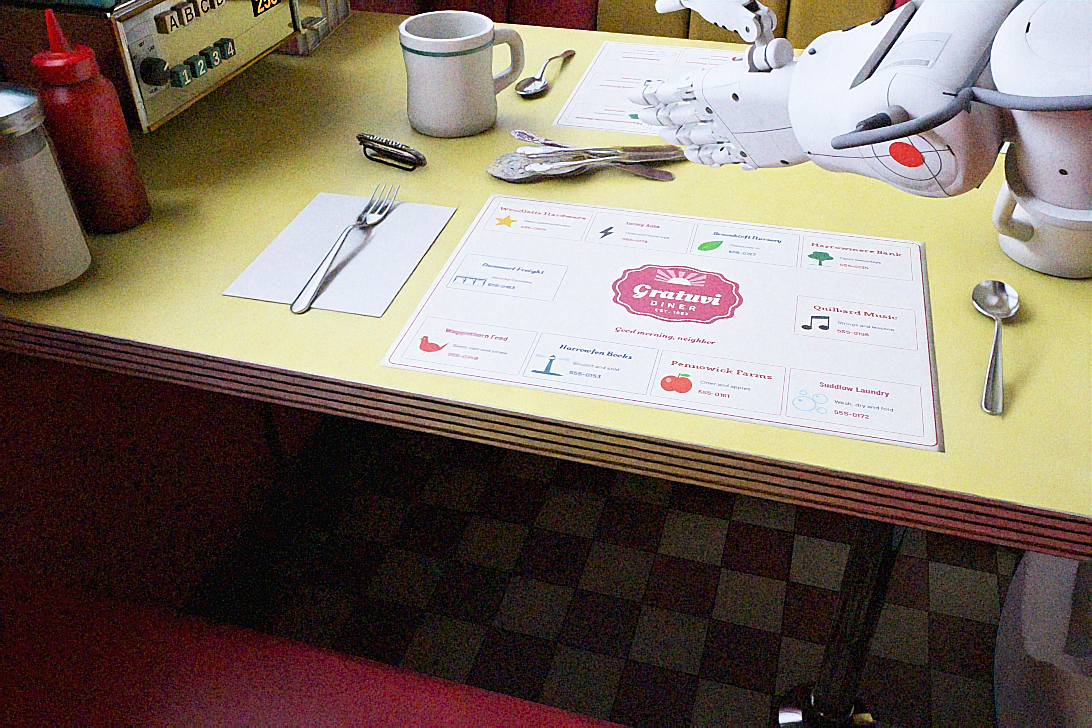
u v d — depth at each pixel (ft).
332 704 2.497
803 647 4.411
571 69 3.488
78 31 2.506
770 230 2.536
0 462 3.024
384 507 5.146
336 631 4.508
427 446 5.529
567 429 1.941
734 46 3.663
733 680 4.276
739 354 2.102
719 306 2.253
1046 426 1.904
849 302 2.261
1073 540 1.740
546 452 2.000
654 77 3.415
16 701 2.513
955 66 1.500
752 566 4.796
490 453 5.476
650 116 2.300
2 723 2.463
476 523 5.046
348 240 2.509
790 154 1.983
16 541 3.144
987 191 2.700
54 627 2.700
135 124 2.631
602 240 2.503
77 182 2.463
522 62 3.092
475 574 4.773
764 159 2.065
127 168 2.508
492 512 5.108
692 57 3.571
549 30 3.833
